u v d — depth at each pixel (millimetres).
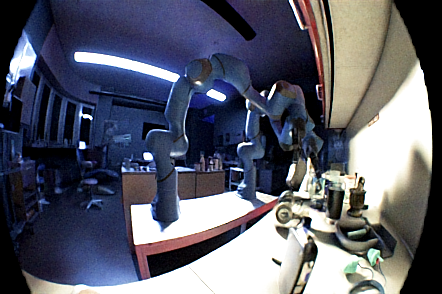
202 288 153
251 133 1016
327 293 87
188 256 1361
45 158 1177
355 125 628
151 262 1125
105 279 632
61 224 817
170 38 2199
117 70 2876
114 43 1862
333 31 189
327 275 120
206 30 2059
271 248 248
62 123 2077
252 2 1356
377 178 249
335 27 178
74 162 2683
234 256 234
